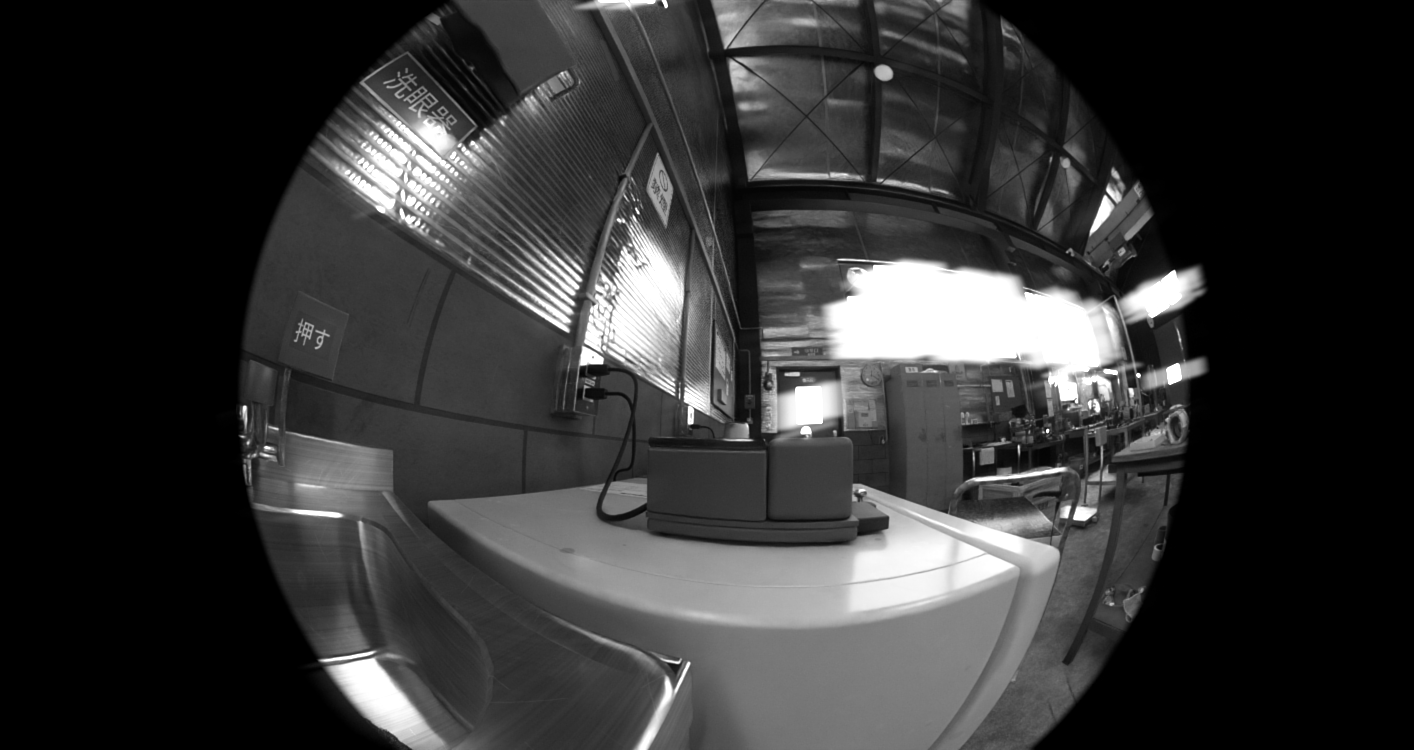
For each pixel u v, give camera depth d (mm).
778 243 4203
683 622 109
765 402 3730
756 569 167
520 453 378
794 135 3563
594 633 79
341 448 82
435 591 61
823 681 85
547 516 248
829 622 96
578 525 239
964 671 58
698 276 1599
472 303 278
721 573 162
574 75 237
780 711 83
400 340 170
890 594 105
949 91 1415
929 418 2694
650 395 924
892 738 51
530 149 296
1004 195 2735
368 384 128
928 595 91
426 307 202
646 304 887
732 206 3840
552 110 297
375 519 79
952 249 3506
